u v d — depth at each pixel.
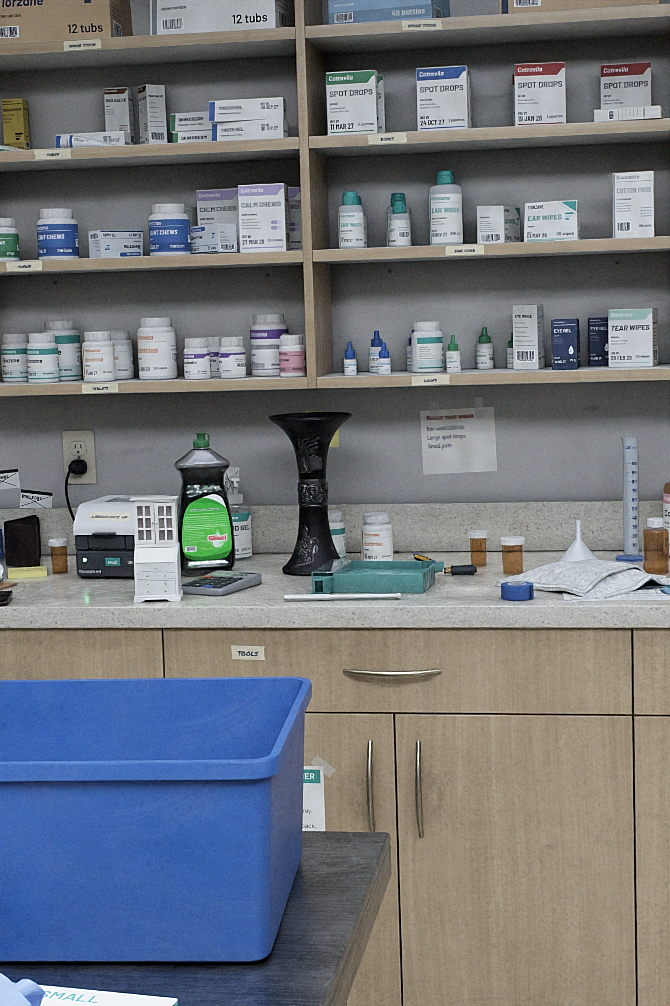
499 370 3.150
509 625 2.709
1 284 3.405
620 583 2.803
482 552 3.112
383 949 2.828
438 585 2.918
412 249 3.055
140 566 2.842
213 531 3.109
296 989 1.244
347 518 3.337
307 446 3.064
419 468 3.325
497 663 2.734
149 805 1.272
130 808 1.274
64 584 3.065
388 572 2.960
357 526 3.336
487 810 2.769
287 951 1.317
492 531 3.294
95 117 3.330
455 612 2.721
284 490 3.375
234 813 1.268
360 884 1.464
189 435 3.391
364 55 3.231
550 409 3.269
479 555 3.111
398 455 3.329
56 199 3.364
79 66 3.296
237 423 3.372
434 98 3.062
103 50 3.107
